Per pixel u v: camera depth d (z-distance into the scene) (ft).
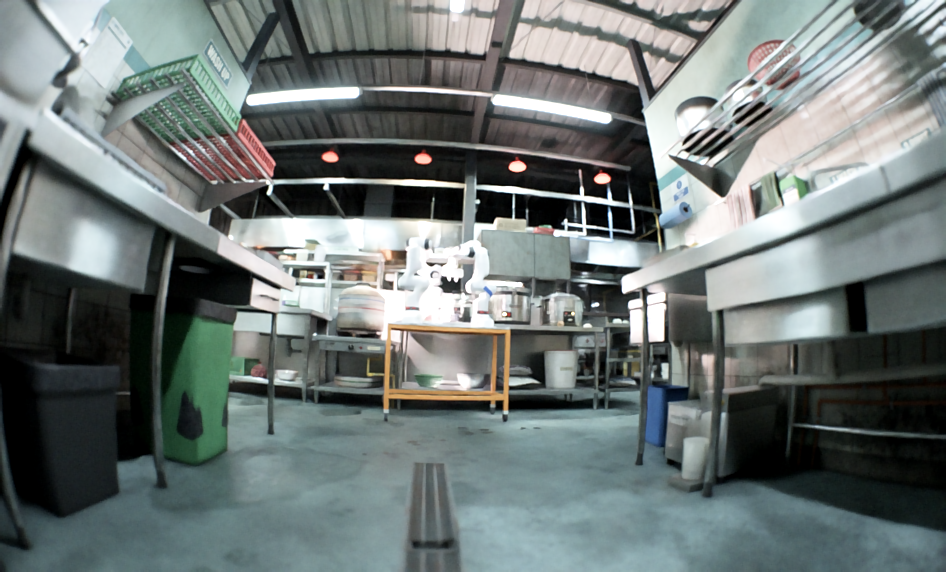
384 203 20.848
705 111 4.573
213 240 3.471
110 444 2.047
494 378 10.004
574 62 10.408
